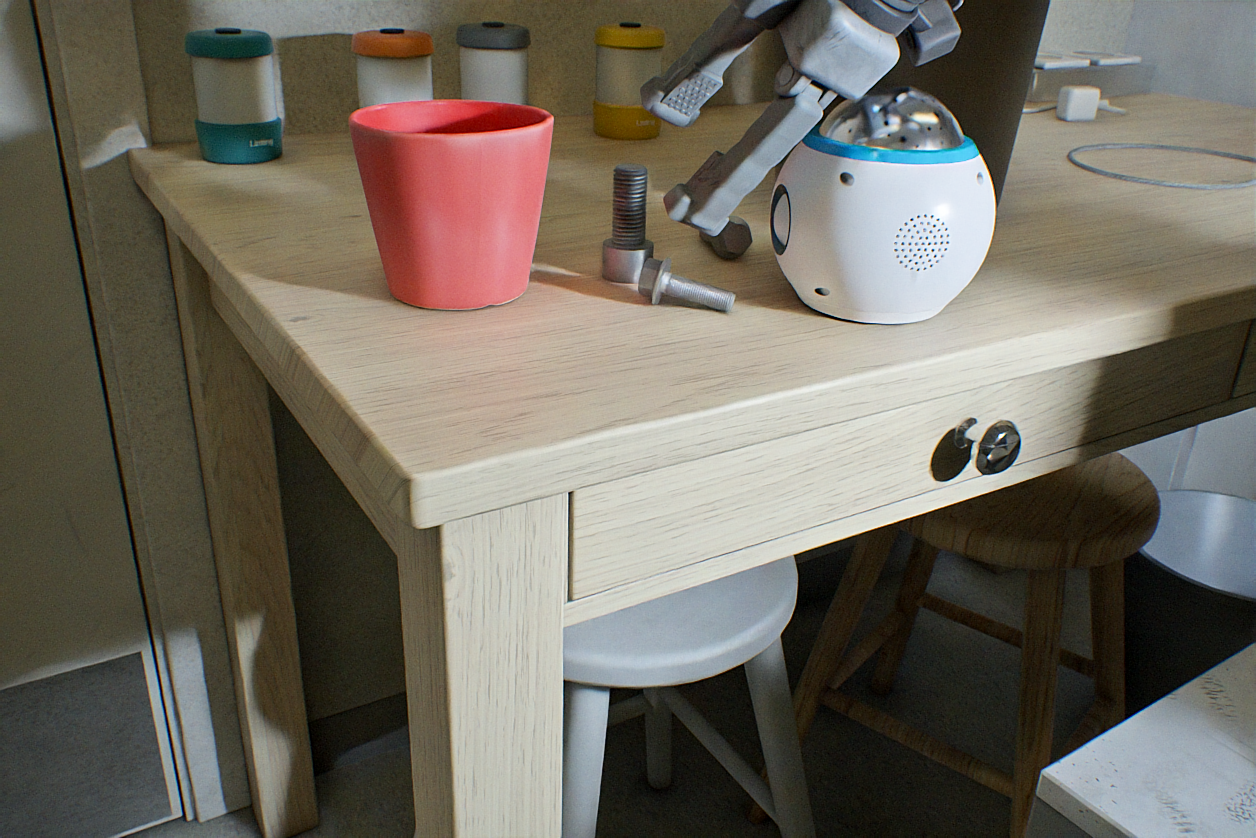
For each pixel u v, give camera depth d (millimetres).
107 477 1042
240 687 1133
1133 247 746
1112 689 1223
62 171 961
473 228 559
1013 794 1061
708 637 831
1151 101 1365
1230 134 1165
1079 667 1243
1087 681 1514
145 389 1016
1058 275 681
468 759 515
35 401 983
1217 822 475
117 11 889
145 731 1165
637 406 482
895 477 628
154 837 1213
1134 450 1662
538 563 491
